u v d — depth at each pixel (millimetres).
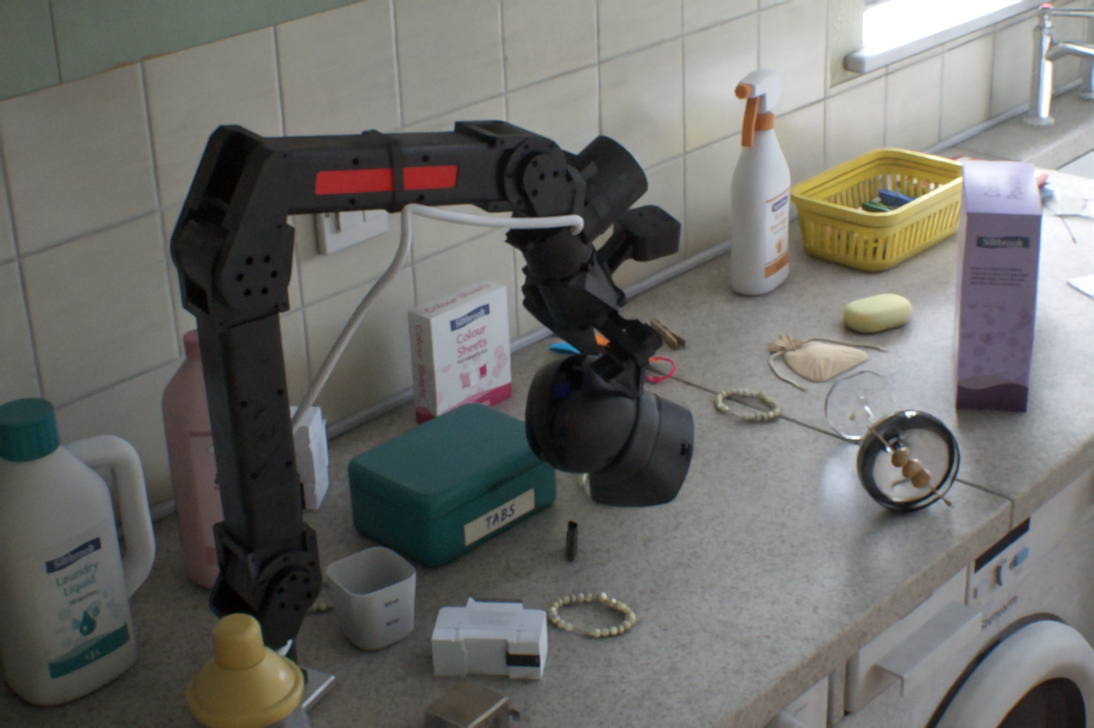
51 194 1482
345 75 1691
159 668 1426
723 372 1900
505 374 1849
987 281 1731
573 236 1387
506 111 1870
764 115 2028
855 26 2333
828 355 1901
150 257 1577
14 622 1344
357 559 1466
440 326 1757
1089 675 1919
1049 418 1768
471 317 1787
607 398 1483
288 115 1652
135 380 1600
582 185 1362
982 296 1738
